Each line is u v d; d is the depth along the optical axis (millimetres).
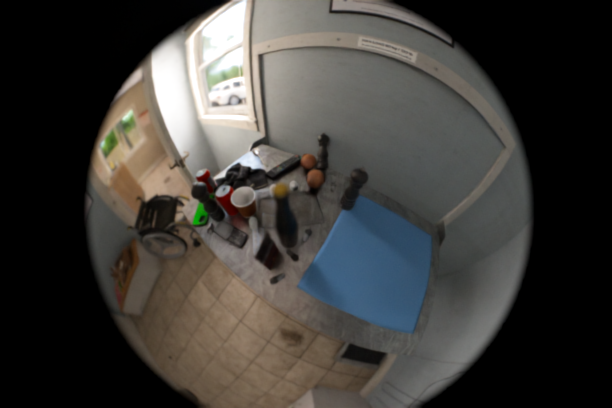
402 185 532
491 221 241
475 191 266
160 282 797
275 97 516
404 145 405
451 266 609
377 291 325
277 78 424
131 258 457
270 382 475
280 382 490
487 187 205
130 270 406
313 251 395
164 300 696
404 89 251
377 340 237
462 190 330
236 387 334
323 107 467
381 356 621
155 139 1668
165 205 893
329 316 289
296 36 211
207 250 1158
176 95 533
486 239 296
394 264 373
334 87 375
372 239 423
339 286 335
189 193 1574
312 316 288
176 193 1559
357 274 356
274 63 358
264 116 634
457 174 314
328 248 399
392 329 250
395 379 299
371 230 443
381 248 405
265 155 659
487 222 267
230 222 427
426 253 393
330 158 658
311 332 841
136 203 943
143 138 1274
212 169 1529
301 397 338
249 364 576
